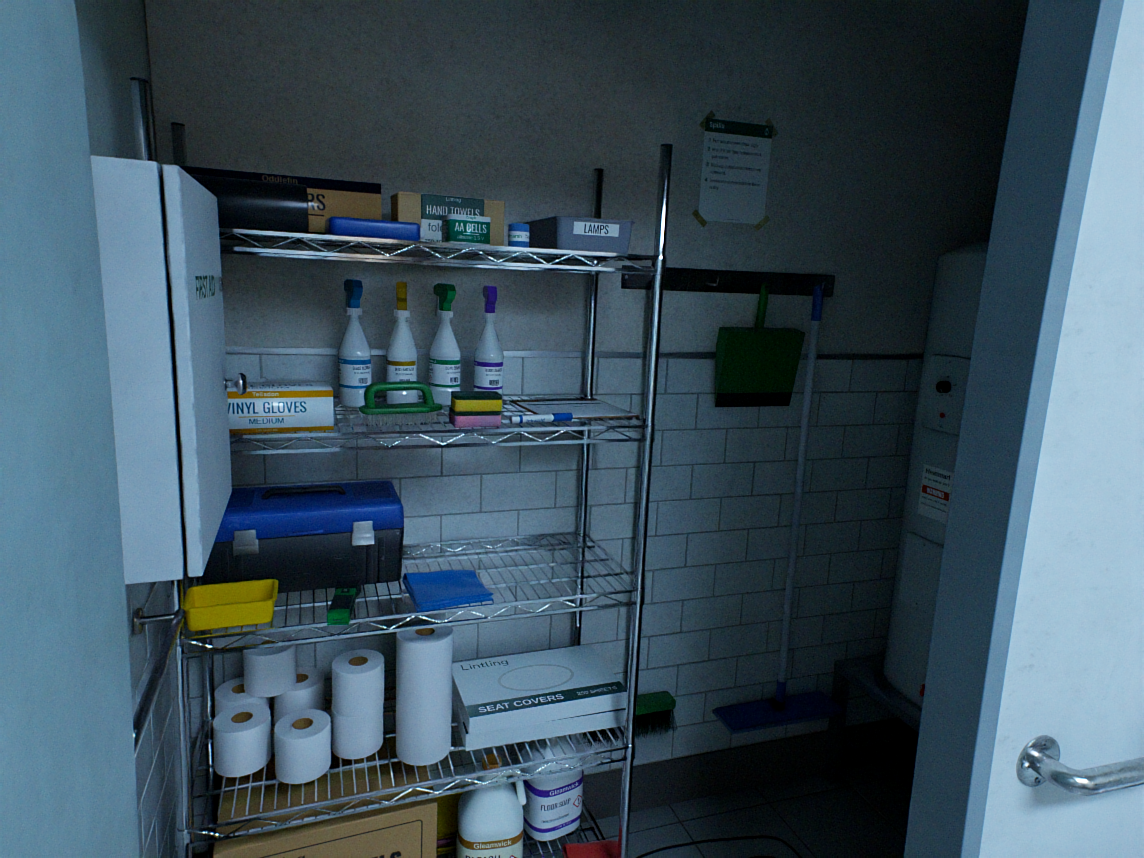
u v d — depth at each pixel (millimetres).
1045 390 961
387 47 1642
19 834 415
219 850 1502
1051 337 947
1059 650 1077
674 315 1994
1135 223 965
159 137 1537
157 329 811
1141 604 1115
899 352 2264
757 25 1914
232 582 1470
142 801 1295
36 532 441
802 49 1968
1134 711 1157
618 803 2231
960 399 1917
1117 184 943
